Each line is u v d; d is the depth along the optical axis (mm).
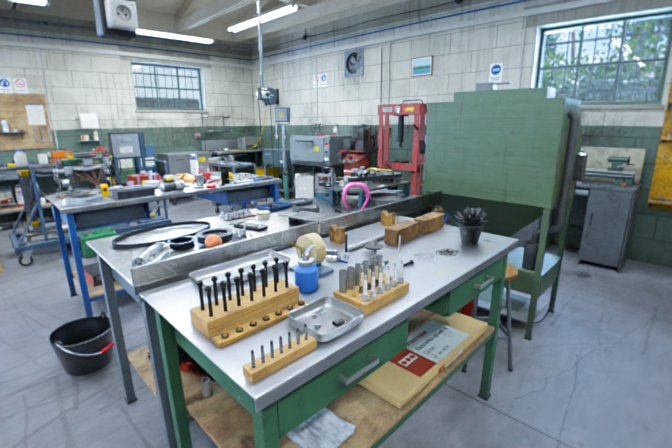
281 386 746
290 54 6802
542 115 2063
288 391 763
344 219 1840
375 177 2418
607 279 3269
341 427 1164
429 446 1586
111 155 4633
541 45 4078
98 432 1656
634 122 3509
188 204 6578
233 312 938
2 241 4506
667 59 3351
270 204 2239
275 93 7139
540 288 2282
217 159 5849
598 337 2376
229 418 1208
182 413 1259
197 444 1601
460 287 1362
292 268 1310
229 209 6156
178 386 1230
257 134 8031
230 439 1125
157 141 6654
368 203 2387
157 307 1058
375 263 1159
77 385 1964
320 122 6588
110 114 6039
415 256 1456
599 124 3717
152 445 1592
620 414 1728
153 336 1282
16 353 2237
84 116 5618
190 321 982
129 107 6223
